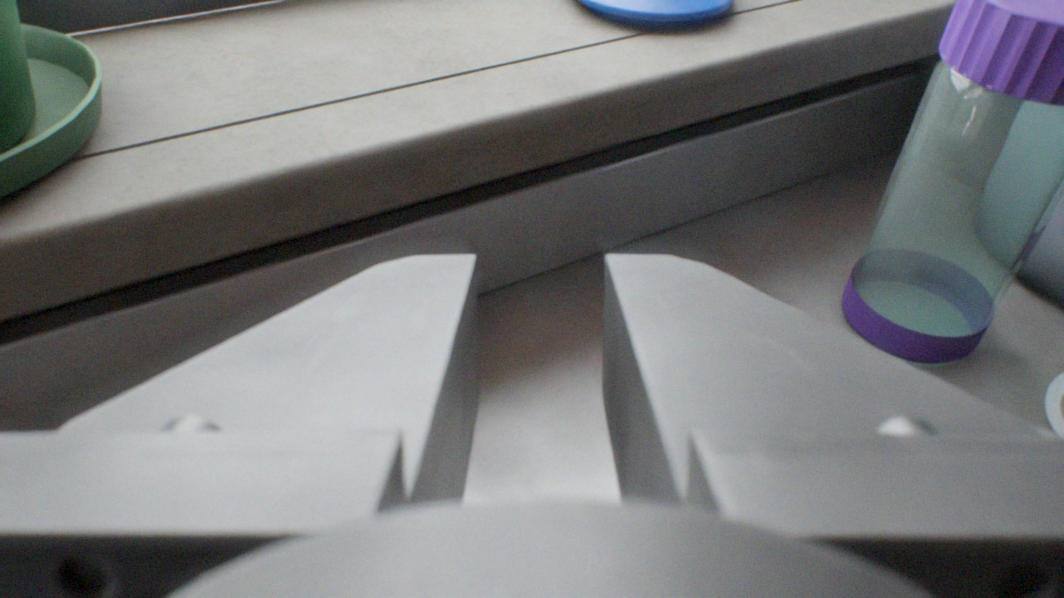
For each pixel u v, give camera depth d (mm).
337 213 311
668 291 108
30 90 294
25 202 268
